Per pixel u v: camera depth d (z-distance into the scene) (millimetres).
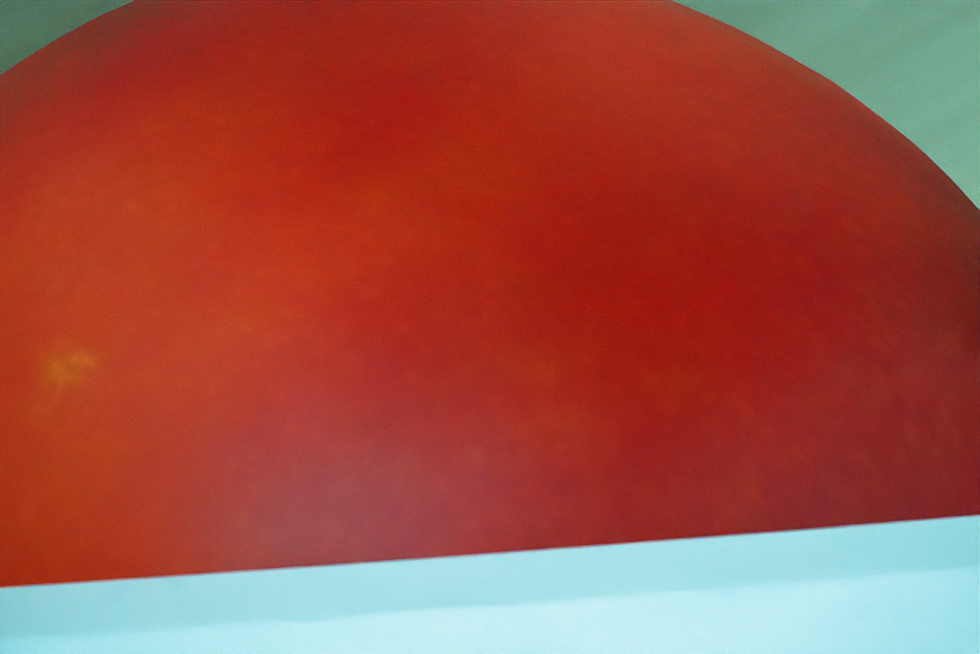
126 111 98
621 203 94
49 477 90
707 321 91
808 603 58
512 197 93
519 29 102
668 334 90
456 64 99
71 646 58
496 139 95
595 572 61
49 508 90
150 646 58
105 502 89
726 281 92
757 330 91
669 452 88
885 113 150
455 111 97
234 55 100
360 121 96
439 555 86
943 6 149
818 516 89
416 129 96
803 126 102
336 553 86
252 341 90
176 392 89
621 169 95
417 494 86
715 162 97
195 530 87
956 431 94
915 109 151
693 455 88
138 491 88
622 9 106
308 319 90
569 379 88
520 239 92
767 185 97
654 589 59
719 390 89
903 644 55
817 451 90
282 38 100
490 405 88
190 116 97
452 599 60
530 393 88
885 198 100
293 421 88
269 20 102
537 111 97
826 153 101
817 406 91
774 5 146
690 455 88
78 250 94
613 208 93
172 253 93
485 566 63
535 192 93
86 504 89
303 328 89
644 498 87
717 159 97
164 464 88
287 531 87
